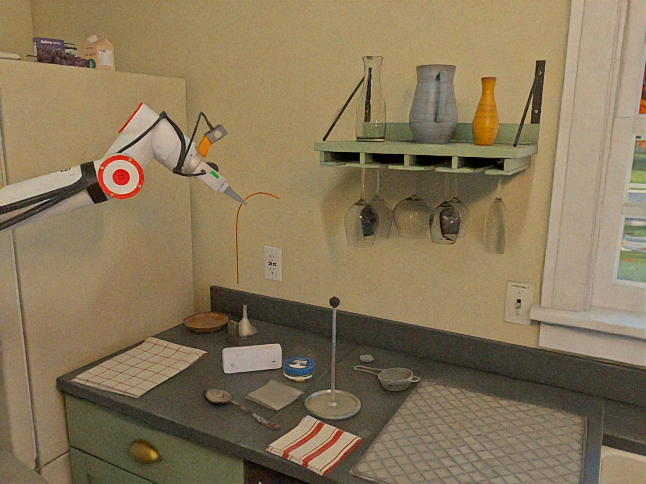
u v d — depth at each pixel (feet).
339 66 5.136
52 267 4.756
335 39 5.106
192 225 6.410
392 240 5.194
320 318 5.674
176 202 5.998
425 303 5.146
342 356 5.189
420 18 4.689
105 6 6.454
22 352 4.605
